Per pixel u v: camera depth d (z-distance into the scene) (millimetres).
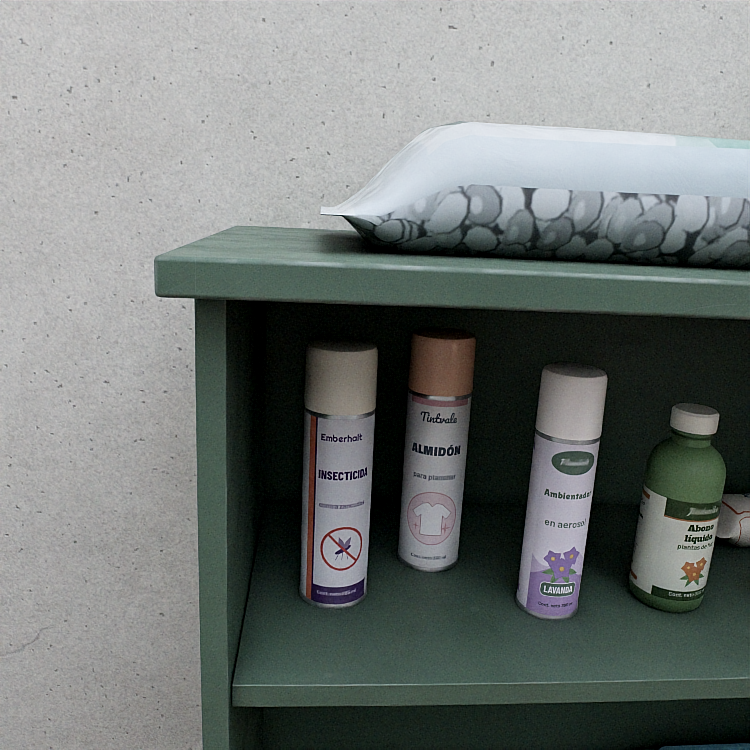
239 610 529
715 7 688
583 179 425
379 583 616
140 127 677
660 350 763
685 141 444
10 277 702
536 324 746
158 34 658
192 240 706
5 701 818
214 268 365
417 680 493
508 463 782
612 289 383
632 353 762
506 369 755
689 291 387
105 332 722
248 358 547
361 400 537
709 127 717
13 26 646
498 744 875
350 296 373
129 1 649
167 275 364
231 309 429
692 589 581
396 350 741
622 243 444
